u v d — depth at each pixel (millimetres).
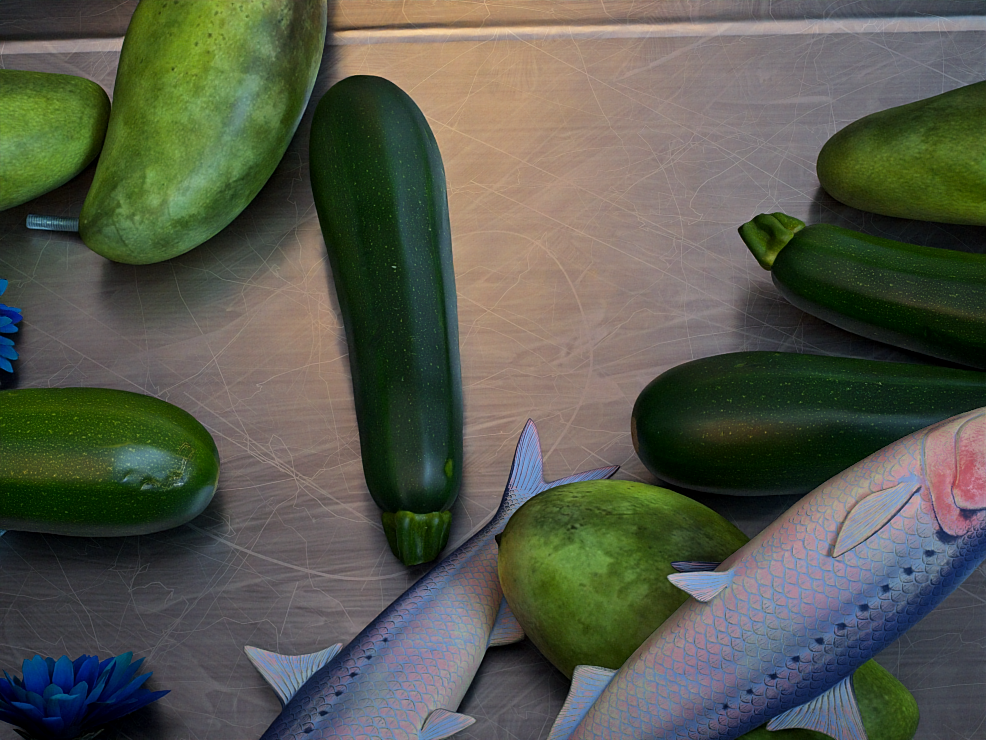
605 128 811
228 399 743
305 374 748
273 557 705
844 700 607
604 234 781
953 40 834
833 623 594
